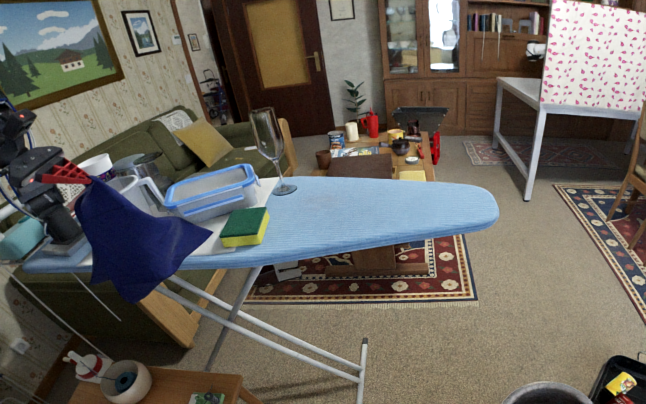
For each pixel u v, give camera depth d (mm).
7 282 970
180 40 1969
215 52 2932
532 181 2181
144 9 1540
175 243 547
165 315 1139
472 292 1622
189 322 1290
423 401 1183
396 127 3370
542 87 1678
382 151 1826
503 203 2299
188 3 3932
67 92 1174
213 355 1148
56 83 1096
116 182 586
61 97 1146
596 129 3342
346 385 1242
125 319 1118
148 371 654
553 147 3204
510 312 1519
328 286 1681
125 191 538
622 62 1514
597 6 1289
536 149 1999
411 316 1522
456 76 3019
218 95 5007
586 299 1559
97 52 1292
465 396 1194
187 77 2195
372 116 1907
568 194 2391
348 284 1690
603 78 1603
